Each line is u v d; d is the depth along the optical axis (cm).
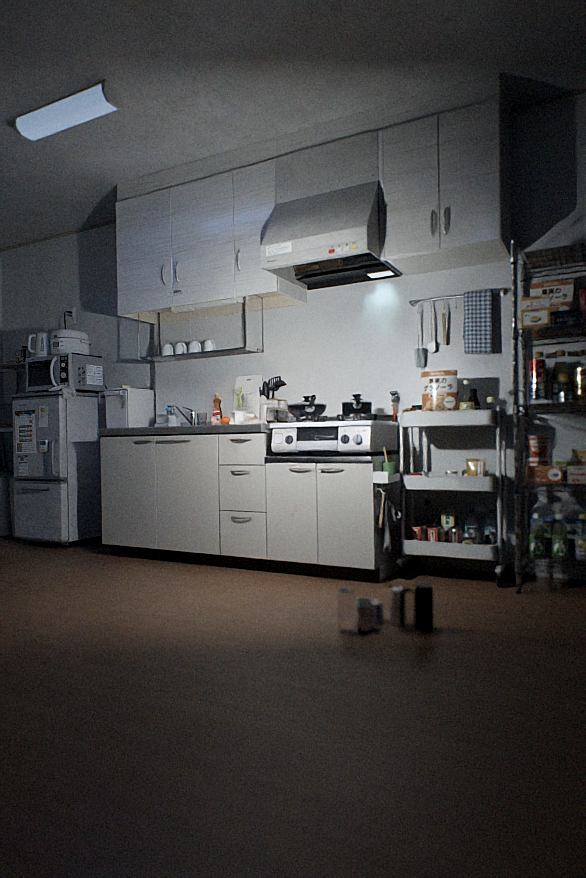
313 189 315.2
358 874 97.4
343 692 167.1
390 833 107.3
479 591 272.7
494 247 282.7
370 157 299.9
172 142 332.4
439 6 230.7
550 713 152.4
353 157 304.2
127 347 443.9
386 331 336.0
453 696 163.3
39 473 404.2
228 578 306.6
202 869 99.1
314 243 295.8
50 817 113.6
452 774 125.7
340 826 109.5
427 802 116.2
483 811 113.2
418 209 288.9
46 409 399.8
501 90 277.7
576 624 223.1
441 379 289.7
